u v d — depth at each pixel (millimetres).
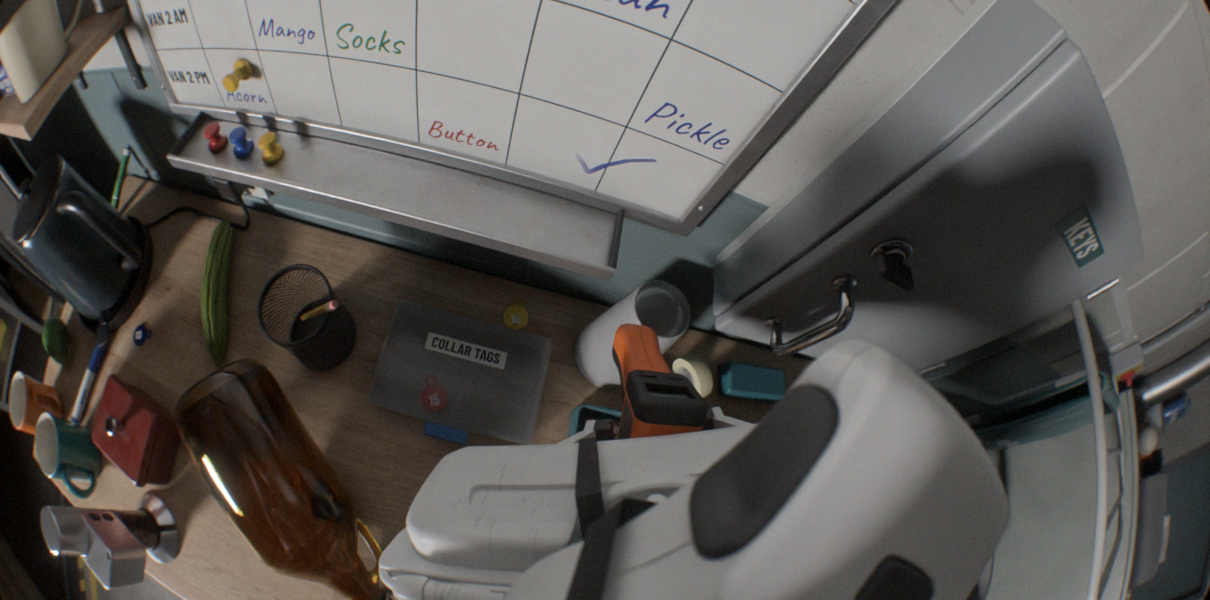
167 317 319
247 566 262
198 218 376
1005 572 548
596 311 511
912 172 178
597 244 315
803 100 202
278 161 256
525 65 217
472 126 266
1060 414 283
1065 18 84
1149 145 91
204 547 246
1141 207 139
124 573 116
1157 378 366
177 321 325
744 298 326
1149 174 109
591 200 319
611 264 300
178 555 223
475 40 202
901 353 350
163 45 158
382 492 355
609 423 220
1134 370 327
